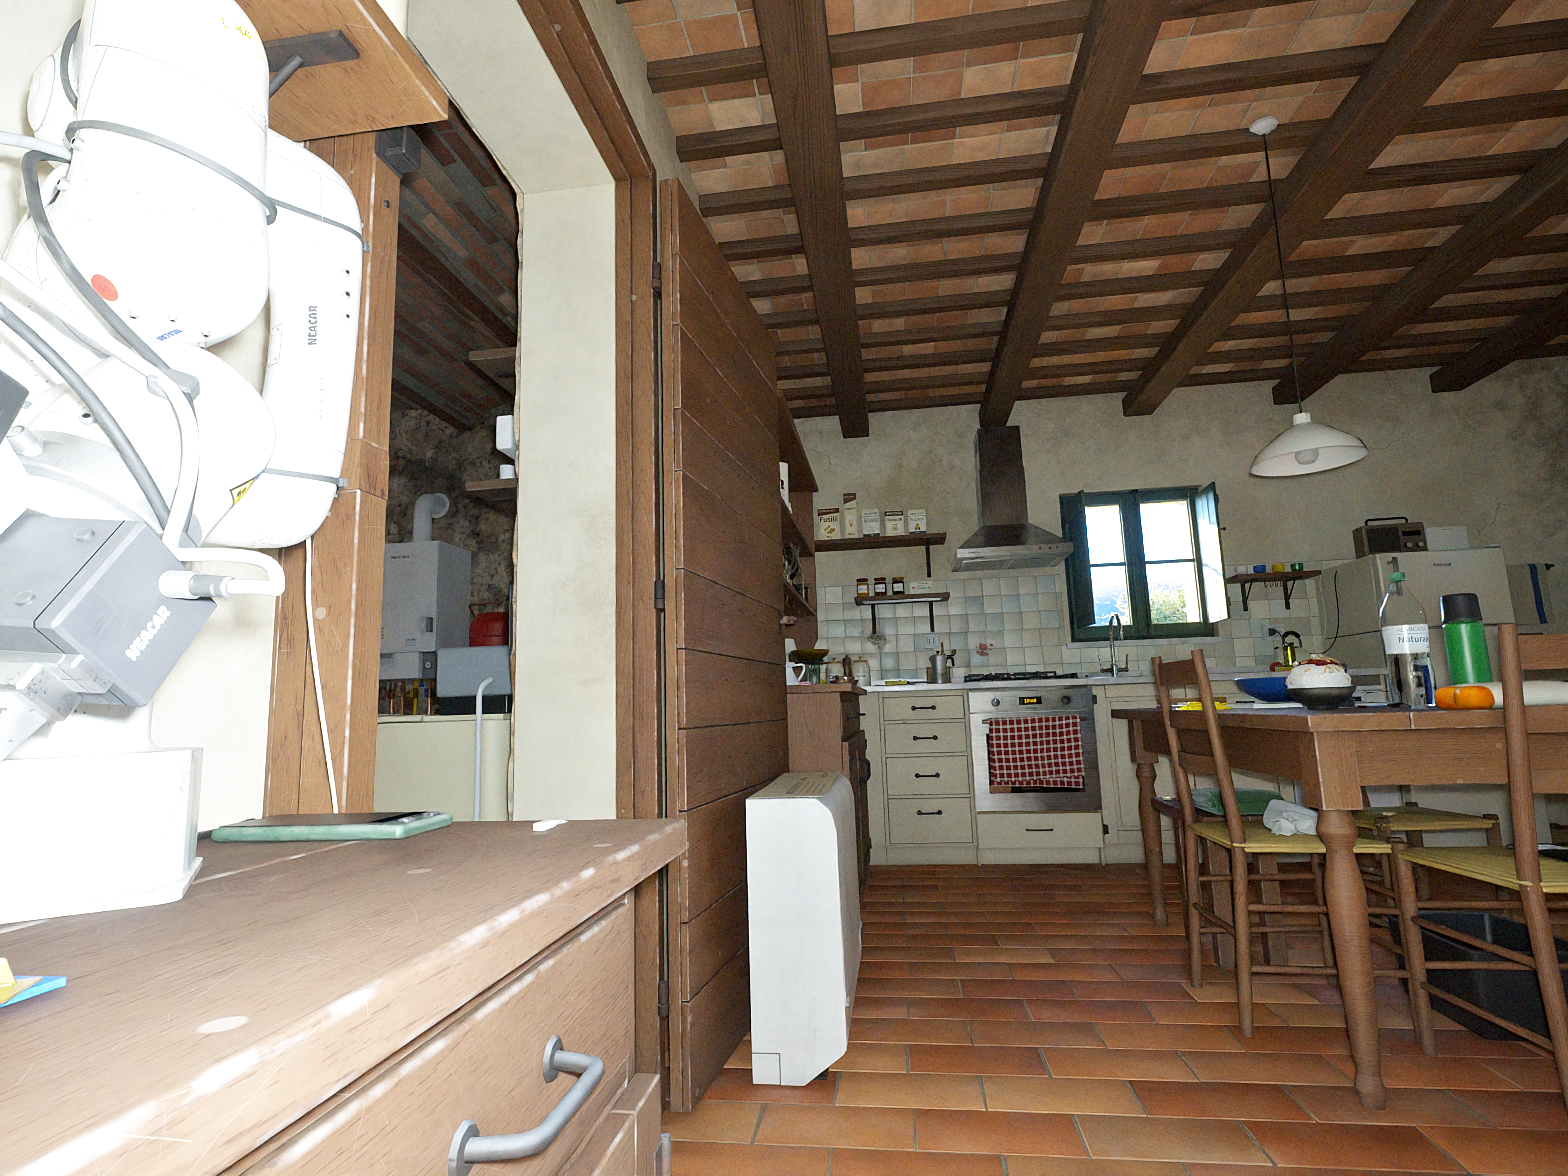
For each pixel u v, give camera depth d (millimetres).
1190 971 2230
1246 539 4516
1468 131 2610
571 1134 509
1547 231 3204
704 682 1836
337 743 749
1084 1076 1718
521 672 1746
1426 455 4445
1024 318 3451
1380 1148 1413
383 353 834
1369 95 2248
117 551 298
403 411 4837
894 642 4707
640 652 1730
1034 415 4787
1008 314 3546
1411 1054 1770
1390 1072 1688
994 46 2208
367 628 785
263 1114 220
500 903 381
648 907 1650
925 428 4870
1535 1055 1744
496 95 1610
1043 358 4244
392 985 278
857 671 4216
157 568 315
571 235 1881
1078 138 2350
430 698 4399
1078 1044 1875
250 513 498
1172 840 3806
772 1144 1494
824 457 4934
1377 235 3192
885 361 4164
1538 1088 1603
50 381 385
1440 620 3742
